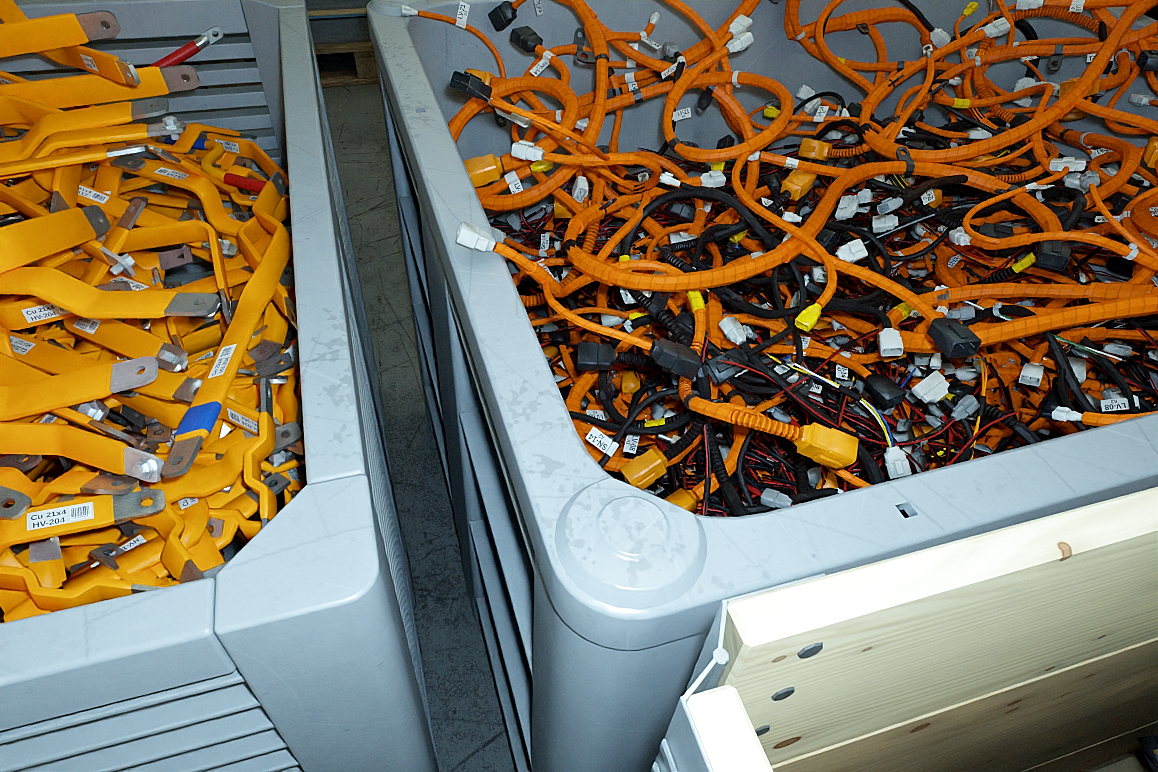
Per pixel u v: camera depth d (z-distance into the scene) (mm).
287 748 524
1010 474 471
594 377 868
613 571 395
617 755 555
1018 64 1345
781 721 376
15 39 742
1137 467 481
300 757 501
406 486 1474
